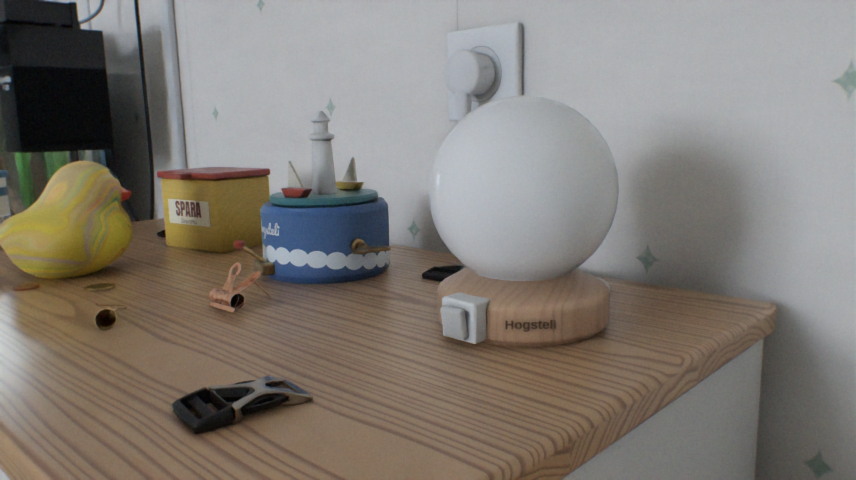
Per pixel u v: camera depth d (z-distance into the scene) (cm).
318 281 55.1
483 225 37.6
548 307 38.0
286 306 48.6
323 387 33.4
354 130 77.4
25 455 27.3
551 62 58.3
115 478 25.2
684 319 43.3
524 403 31.0
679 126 51.4
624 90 54.1
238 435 28.4
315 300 50.1
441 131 68.2
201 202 70.0
